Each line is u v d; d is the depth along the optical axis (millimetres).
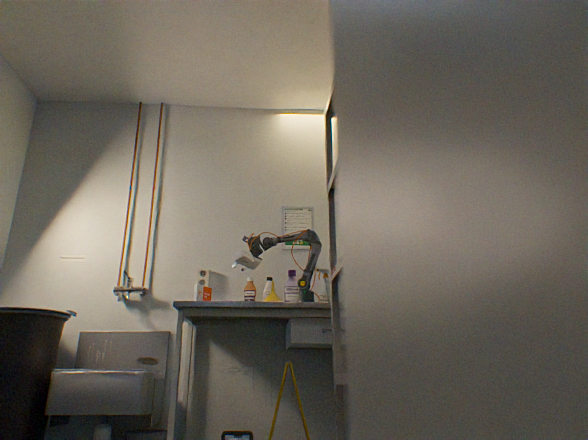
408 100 167
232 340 2889
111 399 2367
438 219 138
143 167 3260
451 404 127
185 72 3086
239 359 2853
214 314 2493
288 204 3217
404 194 167
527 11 98
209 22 2670
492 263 108
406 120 168
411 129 162
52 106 3389
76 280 2971
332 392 2815
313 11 2591
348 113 261
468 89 123
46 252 3023
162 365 2791
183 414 2693
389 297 180
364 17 234
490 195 110
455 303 126
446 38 137
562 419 84
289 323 2593
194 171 3268
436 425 136
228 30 2727
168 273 3012
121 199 3171
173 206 3171
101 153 3281
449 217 131
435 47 145
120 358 2794
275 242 2788
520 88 100
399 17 180
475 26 120
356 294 230
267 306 2471
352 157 248
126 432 2483
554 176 88
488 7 114
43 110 3374
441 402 133
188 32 2745
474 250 116
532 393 93
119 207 3151
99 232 3085
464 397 120
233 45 2843
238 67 3034
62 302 2921
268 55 2925
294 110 3478
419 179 153
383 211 190
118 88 3258
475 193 117
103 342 2821
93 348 2806
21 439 2317
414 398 153
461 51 127
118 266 3013
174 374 2378
